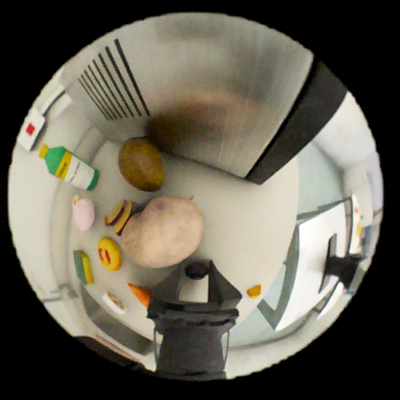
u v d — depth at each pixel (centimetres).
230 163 13.7
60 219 13.8
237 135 8.6
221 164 14.9
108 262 12.6
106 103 7.1
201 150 13.7
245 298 11.4
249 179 15.0
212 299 8.1
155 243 8.3
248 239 14.6
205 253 14.7
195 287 13.1
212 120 8.1
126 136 16.0
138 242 8.5
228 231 15.3
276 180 16.7
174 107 7.8
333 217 11.4
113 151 22.1
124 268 14.4
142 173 12.7
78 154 16.6
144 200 17.5
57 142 7.8
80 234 16.6
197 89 5.2
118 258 13.7
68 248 15.5
